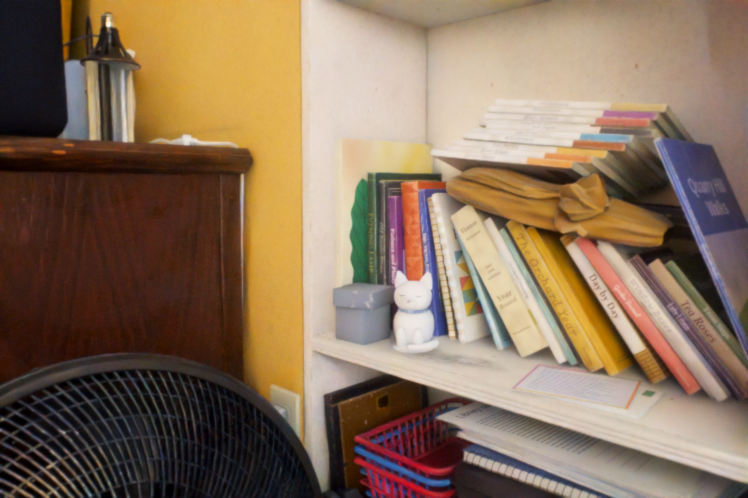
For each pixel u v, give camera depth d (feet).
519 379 2.233
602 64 2.616
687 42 2.375
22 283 2.329
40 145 2.258
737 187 2.292
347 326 2.743
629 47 2.531
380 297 2.700
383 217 2.907
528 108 2.404
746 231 2.216
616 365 2.263
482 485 2.223
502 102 2.488
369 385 3.048
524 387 2.105
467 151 2.522
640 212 2.114
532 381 2.170
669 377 2.266
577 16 2.677
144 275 2.676
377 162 2.973
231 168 2.874
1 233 2.265
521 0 2.745
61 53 2.516
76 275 2.469
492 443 2.296
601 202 2.131
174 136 3.601
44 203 2.362
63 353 2.458
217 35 3.195
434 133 3.286
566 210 2.099
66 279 2.443
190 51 3.399
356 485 2.959
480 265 2.609
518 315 2.502
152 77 3.738
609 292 2.264
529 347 2.479
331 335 2.860
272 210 2.972
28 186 2.317
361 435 2.701
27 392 1.909
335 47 2.792
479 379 2.231
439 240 2.786
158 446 1.981
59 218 2.405
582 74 2.681
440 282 2.858
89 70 2.833
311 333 2.834
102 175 2.511
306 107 2.732
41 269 2.373
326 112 2.786
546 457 2.106
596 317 2.363
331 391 2.954
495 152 2.421
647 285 2.180
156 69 3.694
